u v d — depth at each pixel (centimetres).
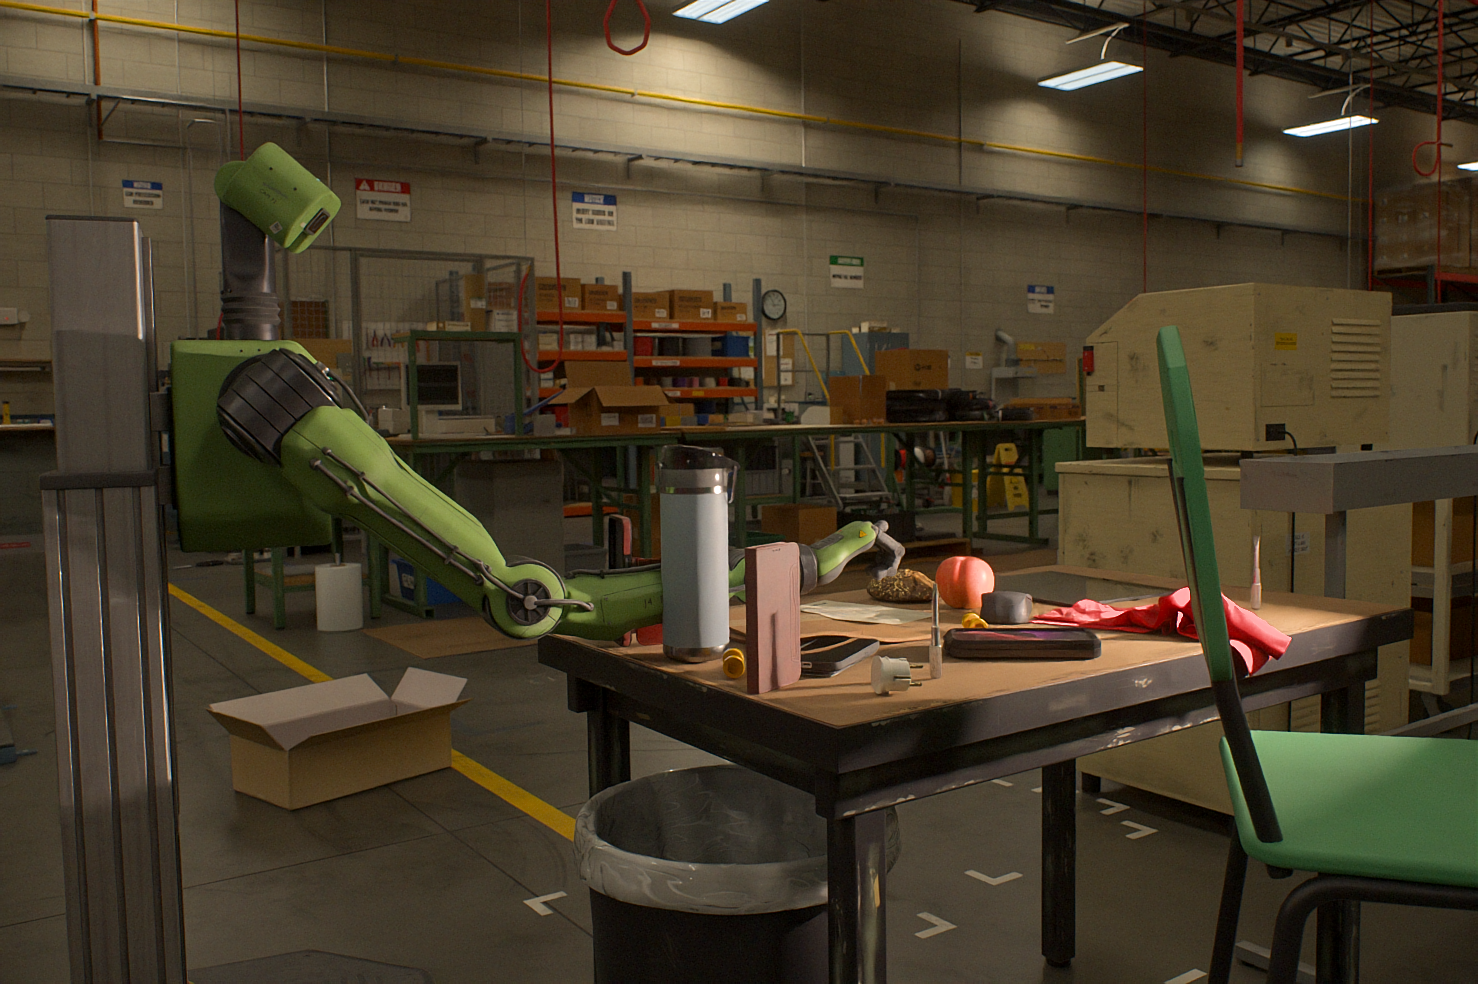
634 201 1254.0
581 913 252.3
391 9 1106.1
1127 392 310.5
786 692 131.9
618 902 139.2
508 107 1173.1
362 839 298.0
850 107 1405.5
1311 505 194.0
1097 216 1649.6
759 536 786.0
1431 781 116.4
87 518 131.6
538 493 666.2
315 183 144.9
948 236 1499.0
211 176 1027.5
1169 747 299.4
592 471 736.2
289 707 355.2
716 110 1304.5
